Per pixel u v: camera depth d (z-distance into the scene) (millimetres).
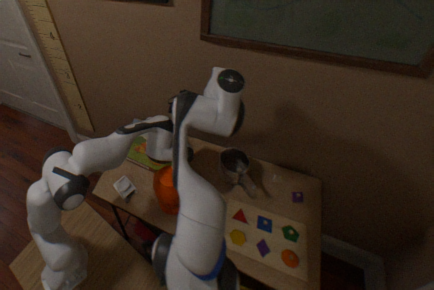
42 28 1510
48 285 1170
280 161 1274
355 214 1254
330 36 807
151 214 1195
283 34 874
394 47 744
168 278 684
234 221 1110
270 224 1081
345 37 789
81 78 1677
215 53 1065
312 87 954
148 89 1418
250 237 1061
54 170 884
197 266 612
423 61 724
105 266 1225
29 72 2172
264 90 1062
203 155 1359
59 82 1851
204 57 1104
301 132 1104
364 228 1284
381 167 1024
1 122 2741
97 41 1374
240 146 1347
